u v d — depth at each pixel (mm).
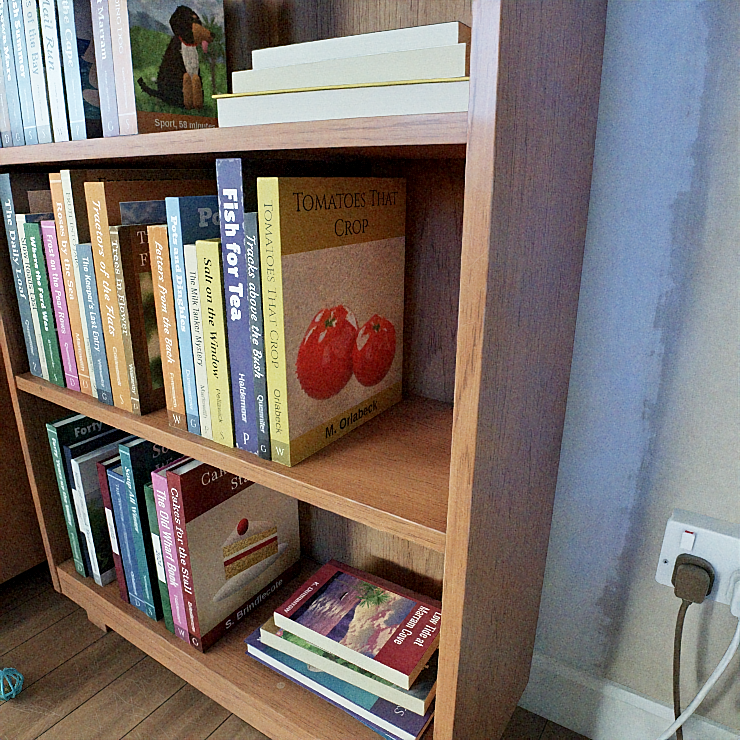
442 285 620
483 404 373
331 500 467
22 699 718
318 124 379
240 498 689
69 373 681
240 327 494
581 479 609
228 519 678
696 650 586
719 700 585
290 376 483
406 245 631
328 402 537
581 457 603
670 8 454
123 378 611
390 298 598
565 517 631
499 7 295
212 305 503
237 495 684
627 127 497
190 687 748
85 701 721
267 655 643
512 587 531
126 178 632
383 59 392
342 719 596
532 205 386
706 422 525
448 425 593
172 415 581
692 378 522
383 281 580
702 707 598
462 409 374
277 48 451
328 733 580
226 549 684
